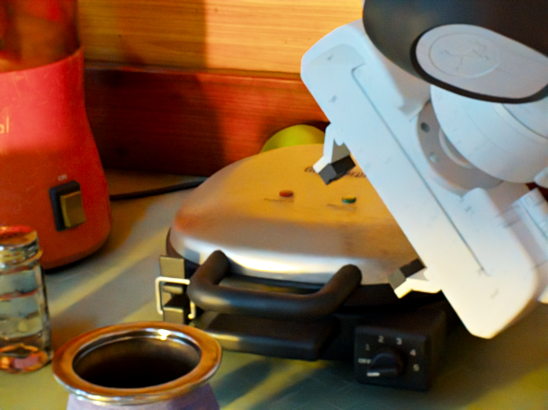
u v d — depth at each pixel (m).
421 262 1.015
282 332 0.997
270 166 1.141
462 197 0.883
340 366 1.067
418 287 0.943
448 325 1.037
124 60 1.434
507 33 0.710
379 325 0.997
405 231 0.923
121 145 1.443
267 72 1.379
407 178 0.907
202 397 0.866
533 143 0.809
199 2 1.386
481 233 0.878
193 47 1.404
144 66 1.416
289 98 1.364
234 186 1.108
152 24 1.411
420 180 0.900
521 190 0.883
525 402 1.005
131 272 1.233
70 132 1.221
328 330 1.000
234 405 1.022
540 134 0.802
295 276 1.019
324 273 1.013
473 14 0.705
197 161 1.419
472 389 1.026
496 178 0.890
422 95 0.882
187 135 1.414
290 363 1.075
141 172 1.445
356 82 0.913
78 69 1.220
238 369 1.070
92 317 1.158
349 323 1.016
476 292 0.896
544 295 0.877
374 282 1.009
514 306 0.878
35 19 1.262
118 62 1.437
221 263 1.028
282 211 1.059
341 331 1.019
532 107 0.793
